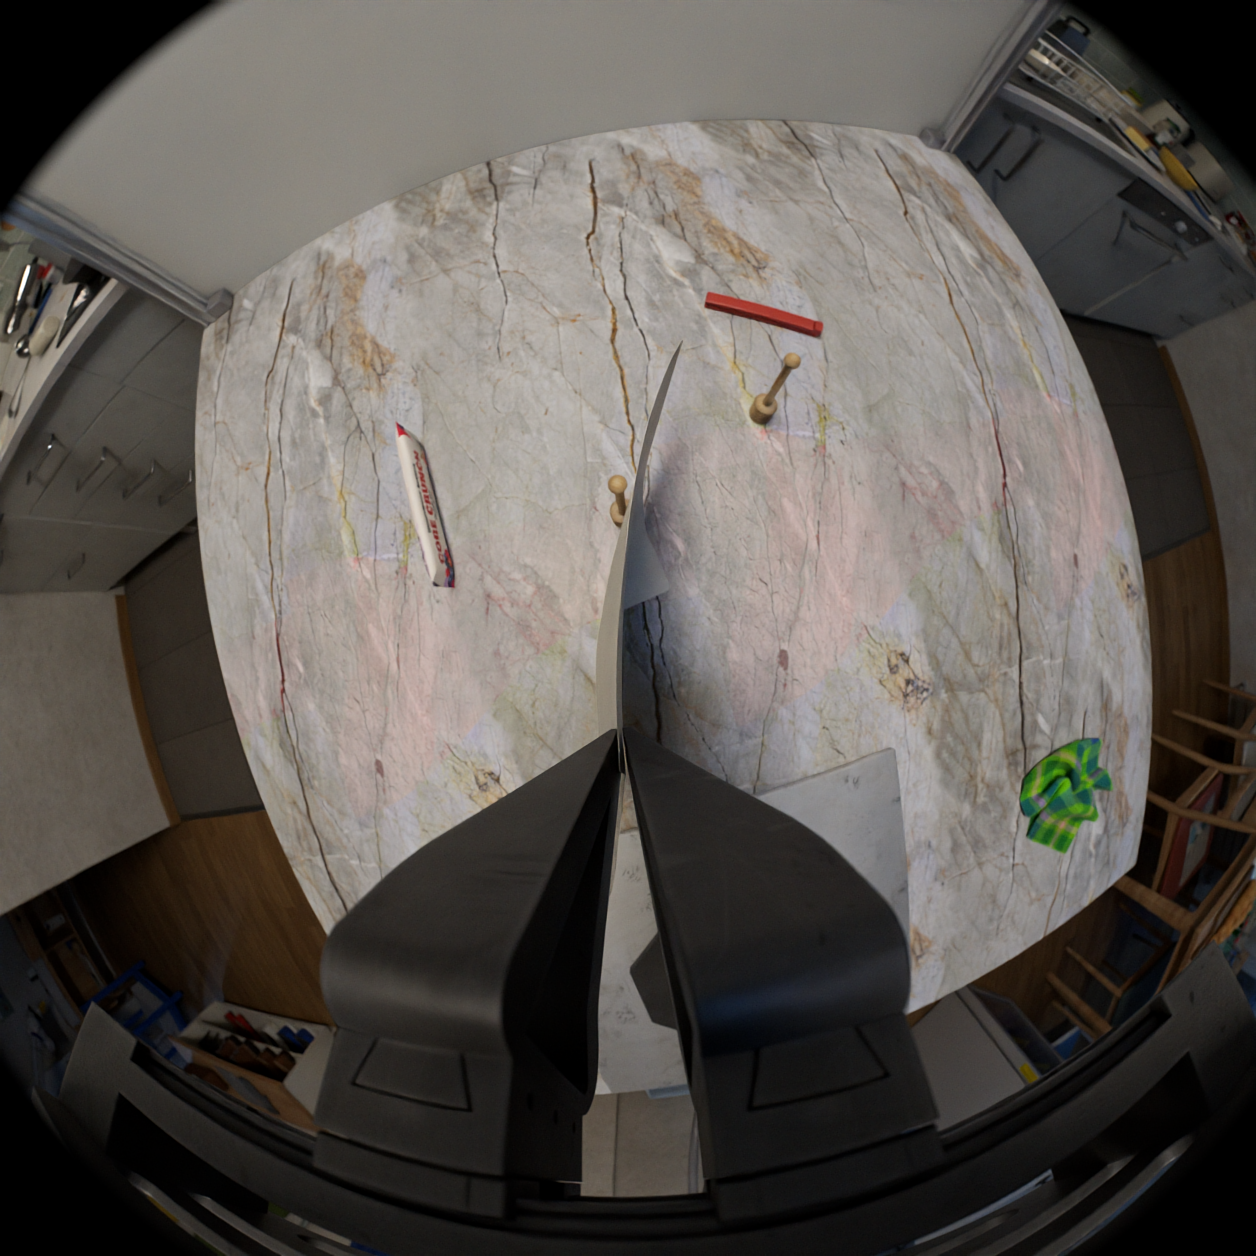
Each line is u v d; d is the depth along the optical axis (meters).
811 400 0.386
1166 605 1.136
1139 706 0.405
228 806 1.204
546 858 0.052
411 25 0.123
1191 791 0.772
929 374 0.382
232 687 0.408
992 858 0.417
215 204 0.217
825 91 0.290
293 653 0.405
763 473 0.392
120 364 0.372
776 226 0.371
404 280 0.377
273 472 0.392
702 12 0.172
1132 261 0.548
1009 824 0.414
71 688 0.824
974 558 0.395
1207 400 0.873
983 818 0.413
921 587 0.397
